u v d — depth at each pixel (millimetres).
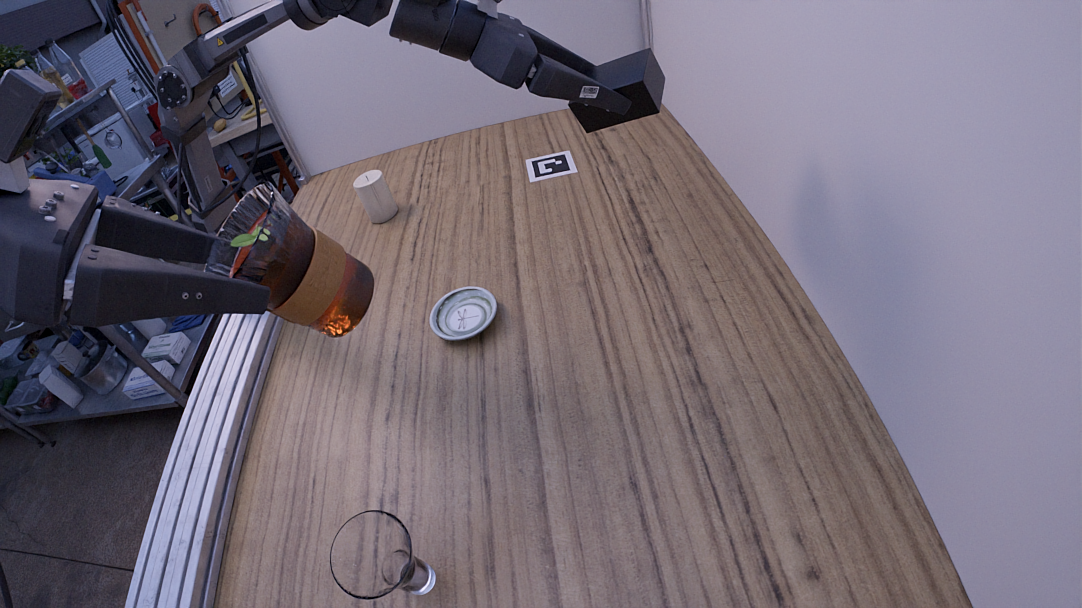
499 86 1025
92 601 1043
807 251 551
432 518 455
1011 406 249
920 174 315
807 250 550
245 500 491
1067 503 196
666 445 473
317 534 453
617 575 388
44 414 1413
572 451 488
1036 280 217
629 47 990
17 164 147
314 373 625
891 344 404
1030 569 222
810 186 506
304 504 481
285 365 646
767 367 514
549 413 525
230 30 385
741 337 550
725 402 495
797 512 393
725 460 448
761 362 520
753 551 378
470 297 661
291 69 901
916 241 340
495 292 677
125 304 171
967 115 247
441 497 471
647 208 757
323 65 912
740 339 549
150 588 371
